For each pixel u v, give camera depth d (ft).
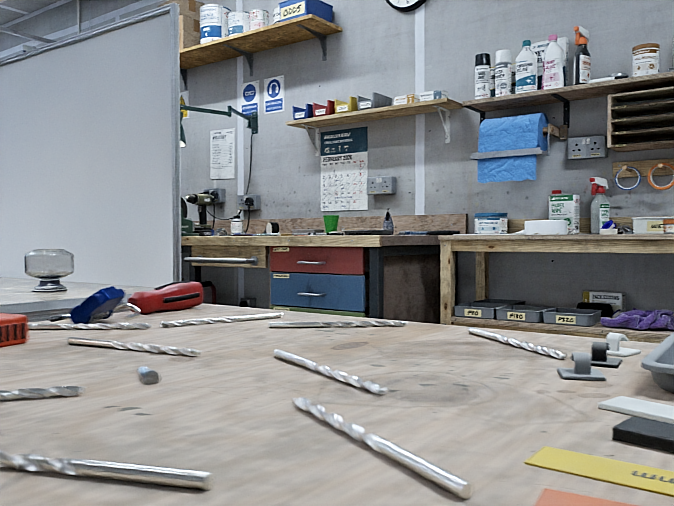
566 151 8.511
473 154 8.552
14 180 9.907
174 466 0.811
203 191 12.809
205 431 0.957
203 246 9.327
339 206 10.766
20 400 1.144
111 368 1.424
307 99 11.151
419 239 8.199
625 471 0.780
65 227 9.100
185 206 10.719
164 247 7.828
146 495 0.719
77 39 8.727
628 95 7.590
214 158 12.575
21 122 9.747
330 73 10.838
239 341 1.792
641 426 0.911
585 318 7.218
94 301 2.085
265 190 11.795
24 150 9.713
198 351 1.562
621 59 8.077
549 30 8.611
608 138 7.682
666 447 0.860
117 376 1.341
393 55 10.085
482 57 8.660
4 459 0.797
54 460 0.794
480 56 8.670
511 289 9.008
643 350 1.633
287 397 1.160
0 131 10.130
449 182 9.549
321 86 10.959
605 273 8.248
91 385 1.259
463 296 9.453
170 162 7.727
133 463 0.822
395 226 10.055
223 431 0.957
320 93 10.976
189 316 2.371
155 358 1.541
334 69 10.785
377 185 10.135
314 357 1.549
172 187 7.616
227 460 0.832
